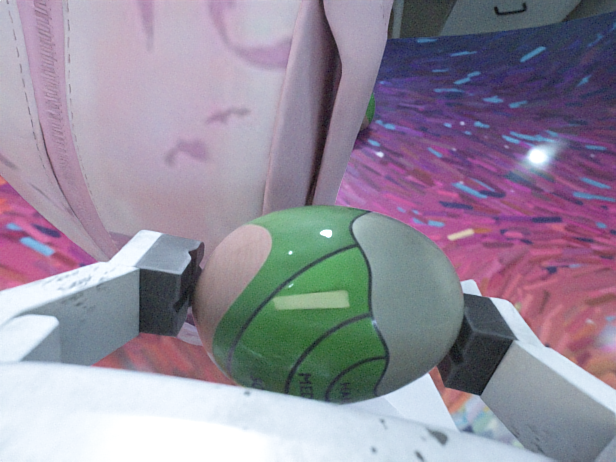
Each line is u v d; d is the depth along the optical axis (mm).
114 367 338
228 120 109
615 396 72
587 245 436
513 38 574
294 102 115
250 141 113
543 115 515
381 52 135
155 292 80
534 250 428
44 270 369
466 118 503
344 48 120
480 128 498
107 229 142
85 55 105
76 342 71
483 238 428
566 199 461
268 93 107
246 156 115
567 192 465
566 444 75
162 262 80
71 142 116
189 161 115
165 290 79
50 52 107
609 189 471
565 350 383
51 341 59
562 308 401
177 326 84
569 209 455
